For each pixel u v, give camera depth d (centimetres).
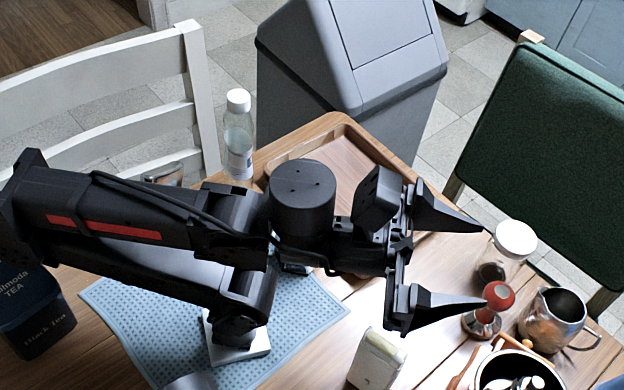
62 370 72.1
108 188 56.7
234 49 236.4
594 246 106.8
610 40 221.1
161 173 77.8
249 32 244.9
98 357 73.6
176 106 95.2
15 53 221.4
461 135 216.9
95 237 62.9
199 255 57.4
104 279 80.6
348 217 55.5
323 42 119.0
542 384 55.1
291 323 79.2
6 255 61.2
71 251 61.6
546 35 240.2
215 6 251.3
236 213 54.6
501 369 63.1
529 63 100.6
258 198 56.8
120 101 210.3
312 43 121.8
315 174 50.6
